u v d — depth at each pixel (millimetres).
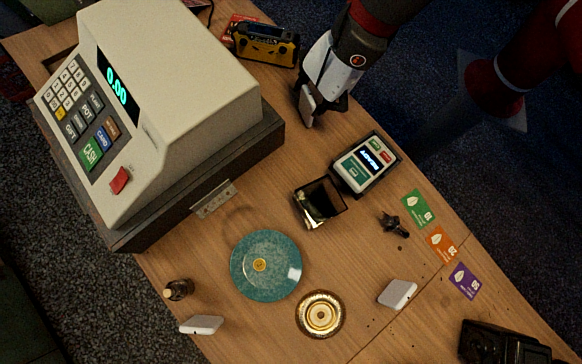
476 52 1959
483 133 1756
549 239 1591
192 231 537
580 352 1424
